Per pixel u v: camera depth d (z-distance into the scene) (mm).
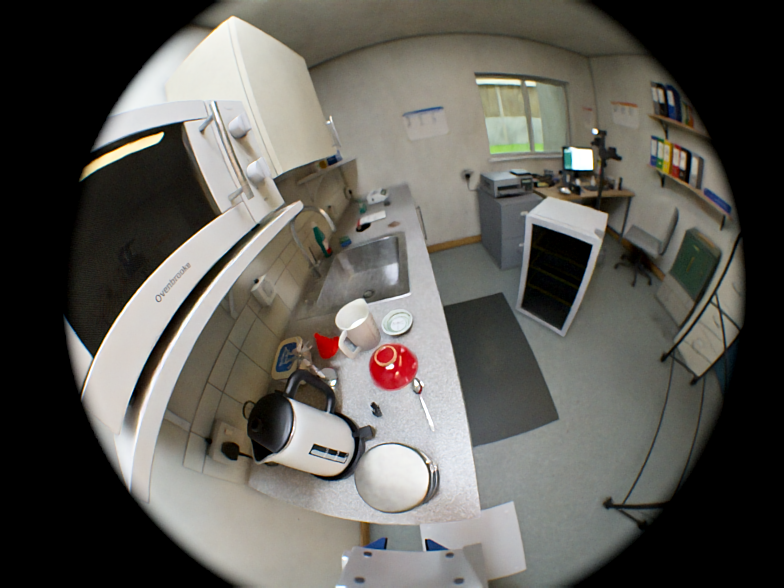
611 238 1822
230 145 164
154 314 94
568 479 563
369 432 368
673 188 605
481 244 2428
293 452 228
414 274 801
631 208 1349
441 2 420
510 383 1167
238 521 174
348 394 491
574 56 725
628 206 1355
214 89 201
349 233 1327
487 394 1166
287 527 295
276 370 502
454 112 1510
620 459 452
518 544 368
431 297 684
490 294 1803
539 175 1772
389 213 1409
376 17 567
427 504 253
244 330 539
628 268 1408
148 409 54
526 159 1786
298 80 471
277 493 281
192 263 150
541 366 1172
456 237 2453
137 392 65
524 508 548
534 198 1533
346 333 512
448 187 2046
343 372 548
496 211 1710
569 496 477
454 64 1152
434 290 705
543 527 398
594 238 742
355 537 521
